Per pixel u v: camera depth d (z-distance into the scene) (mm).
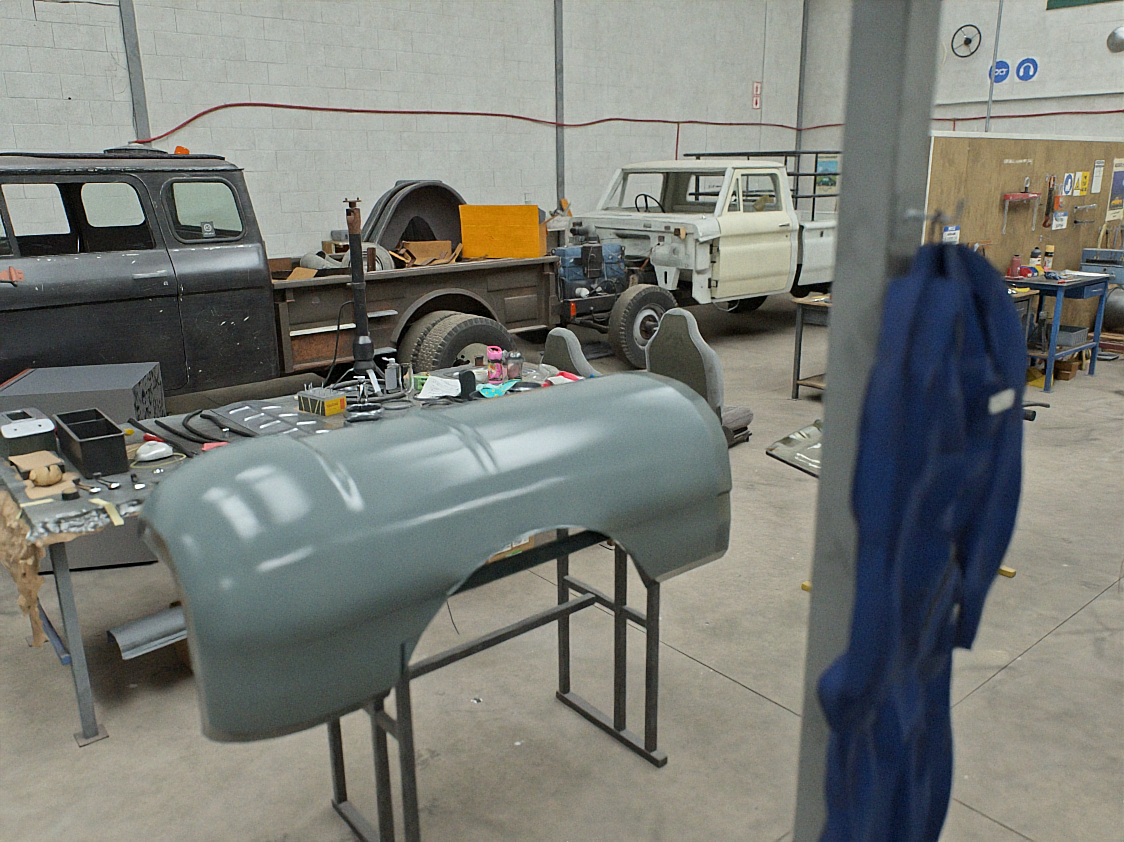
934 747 1670
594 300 8297
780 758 2803
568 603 2797
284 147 8740
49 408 3944
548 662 3362
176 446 3301
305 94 8767
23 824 2551
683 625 3624
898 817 1657
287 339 5688
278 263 6968
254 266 5253
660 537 2545
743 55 12660
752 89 12924
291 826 2533
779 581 4000
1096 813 2552
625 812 2575
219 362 5243
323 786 2696
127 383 4094
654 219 8649
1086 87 10733
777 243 8917
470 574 2172
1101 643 3456
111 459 3035
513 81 10280
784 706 3073
